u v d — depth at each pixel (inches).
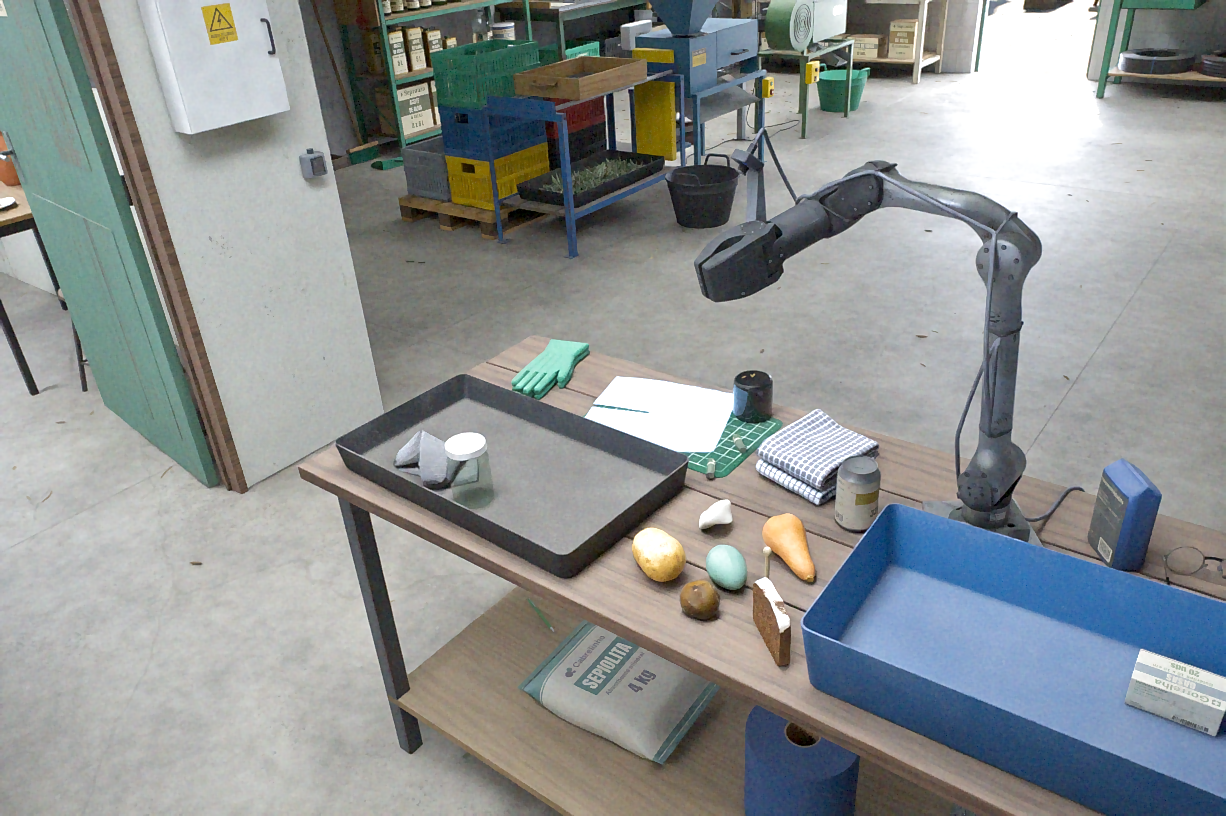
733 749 75.12
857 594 52.79
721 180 214.64
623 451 68.30
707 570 55.54
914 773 44.14
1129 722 45.20
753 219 54.65
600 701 76.07
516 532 58.01
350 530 73.50
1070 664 48.66
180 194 108.69
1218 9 286.84
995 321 51.32
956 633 51.13
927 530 54.23
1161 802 38.67
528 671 84.06
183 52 100.56
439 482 66.14
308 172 119.71
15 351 152.01
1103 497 54.98
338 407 135.48
